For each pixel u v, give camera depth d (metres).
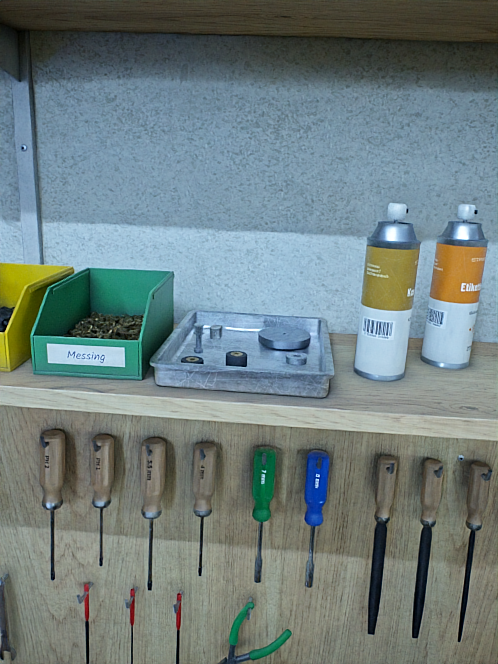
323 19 0.526
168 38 0.621
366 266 0.521
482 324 0.686
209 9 0.509
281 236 0.675
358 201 0.656
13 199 0.687
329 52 0.612
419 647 0.809
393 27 0.543
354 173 0.647
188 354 0.574
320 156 0.645
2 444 0.765
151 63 0.630
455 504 0.736
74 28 0.600
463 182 0.640
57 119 0.656
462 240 0.539
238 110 0.637
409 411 0.467
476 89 0.611
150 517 0.723
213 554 0.789
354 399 0.487
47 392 0.481
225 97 0.634
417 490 0.735
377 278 0.510
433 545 0.757
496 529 0.742
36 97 0.650
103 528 0.791
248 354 0.582
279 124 0.638
